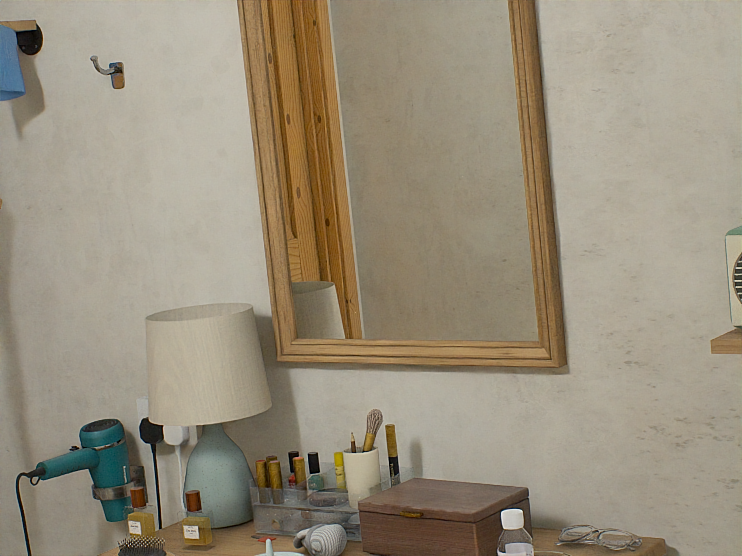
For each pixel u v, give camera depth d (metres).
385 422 2.975
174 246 3.196
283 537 2.898
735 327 2.565
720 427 2.606
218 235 3.128
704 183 2.556
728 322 2.570
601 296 2.688
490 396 2.840
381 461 2.994
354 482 2.815
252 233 3.081
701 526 2.652
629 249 2.646
